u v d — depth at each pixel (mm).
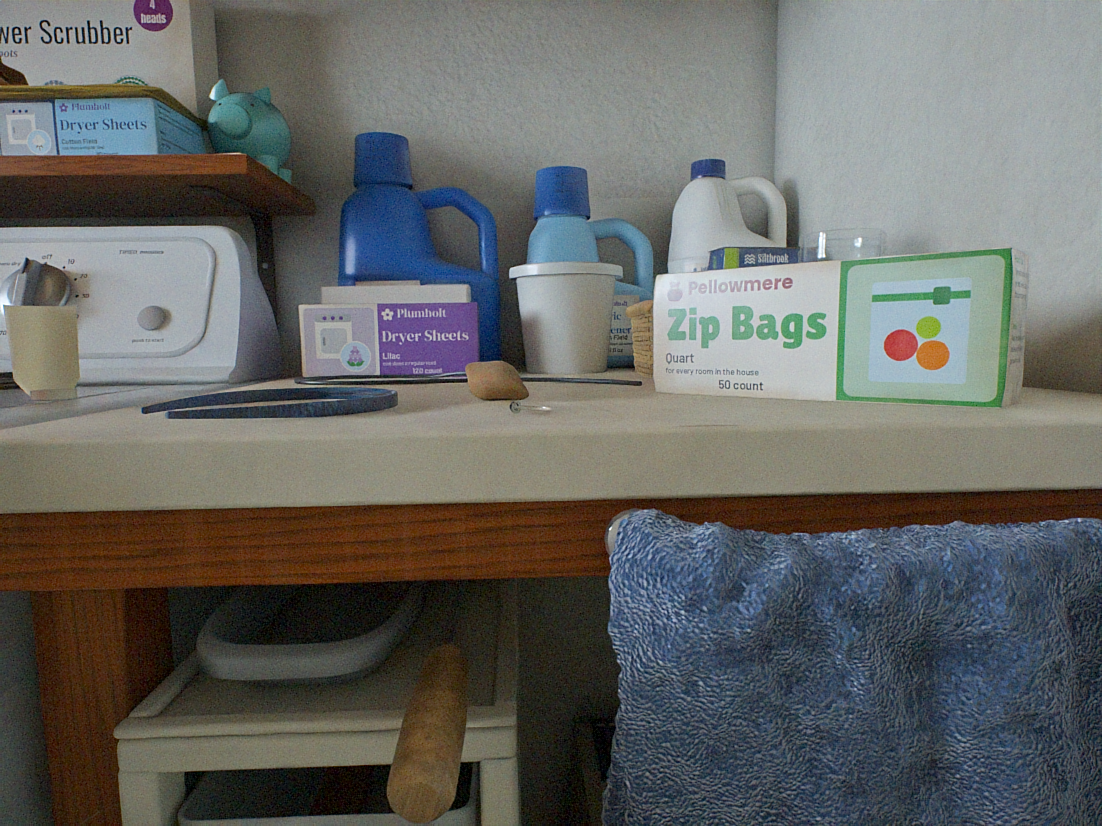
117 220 920
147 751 317
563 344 725
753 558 260
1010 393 350
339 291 736
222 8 894
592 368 738
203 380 650
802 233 855
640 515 277
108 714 335
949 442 302
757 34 921
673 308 457
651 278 876
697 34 918
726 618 253
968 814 262
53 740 335
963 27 545
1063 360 452
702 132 933
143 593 347
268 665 329
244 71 904
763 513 315
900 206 638
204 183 728
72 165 683
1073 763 268
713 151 936
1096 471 306
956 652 260
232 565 309
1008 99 497
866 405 373
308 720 320
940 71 575
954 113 558
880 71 668
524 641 1007
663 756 268
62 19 813
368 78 910
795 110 869
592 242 850
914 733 259
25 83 748
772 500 314
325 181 923
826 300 392
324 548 310
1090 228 429
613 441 297
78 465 291
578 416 342
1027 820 257
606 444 297
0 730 347
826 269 391
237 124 768
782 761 261
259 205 850
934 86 584
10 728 354
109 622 329
